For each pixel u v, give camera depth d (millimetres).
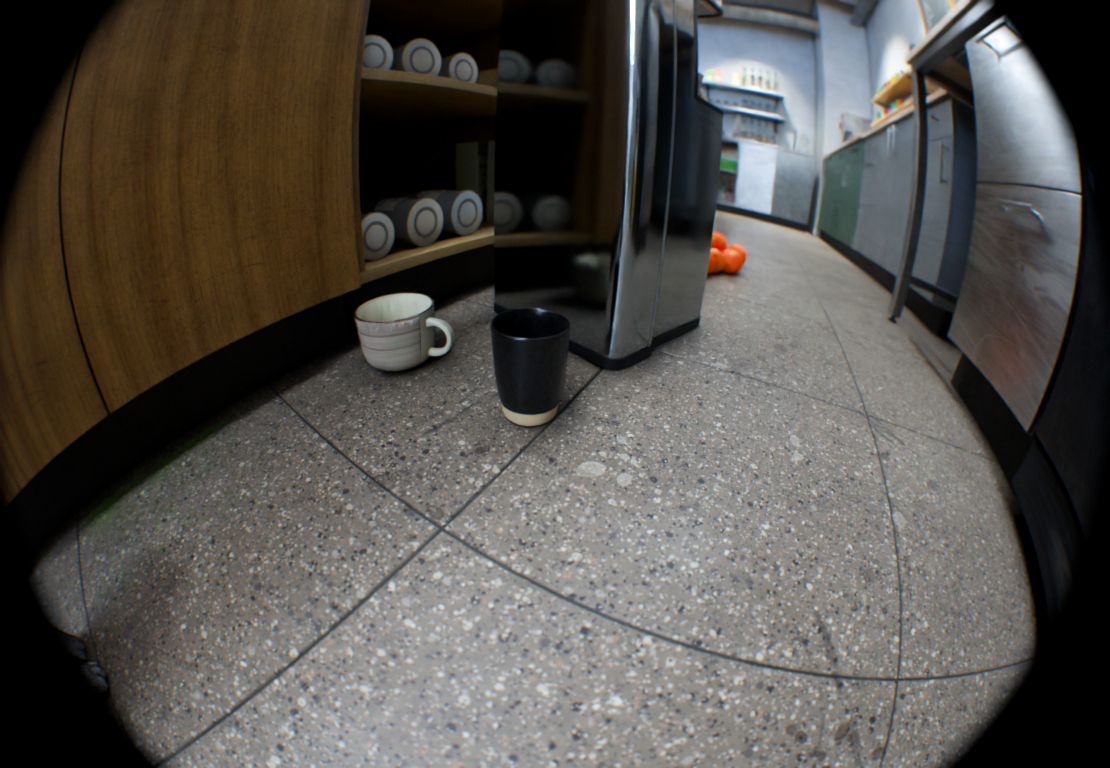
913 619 139
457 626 196
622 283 440
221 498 243
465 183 841
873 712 86
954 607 122
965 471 267
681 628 195
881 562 204
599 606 215
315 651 154
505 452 353
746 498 299
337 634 171
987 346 312
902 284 757
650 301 483
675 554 252
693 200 489
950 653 85
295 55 241
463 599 215
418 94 503
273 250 332
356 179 416
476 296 737
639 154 366
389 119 710
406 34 660
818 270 1344
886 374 518
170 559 161
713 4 345
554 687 161
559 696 156
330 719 113
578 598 221
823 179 2849
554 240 495
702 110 425
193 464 268
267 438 331
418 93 496
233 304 304
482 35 731
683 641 187
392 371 474
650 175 388
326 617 180
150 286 200
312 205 359
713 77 3456
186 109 162
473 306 688
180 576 153
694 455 354
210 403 341
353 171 407
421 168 1025
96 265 129
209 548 192
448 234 710
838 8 1672
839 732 87
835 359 562
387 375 464
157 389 261
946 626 111
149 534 169
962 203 551
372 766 92
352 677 146
